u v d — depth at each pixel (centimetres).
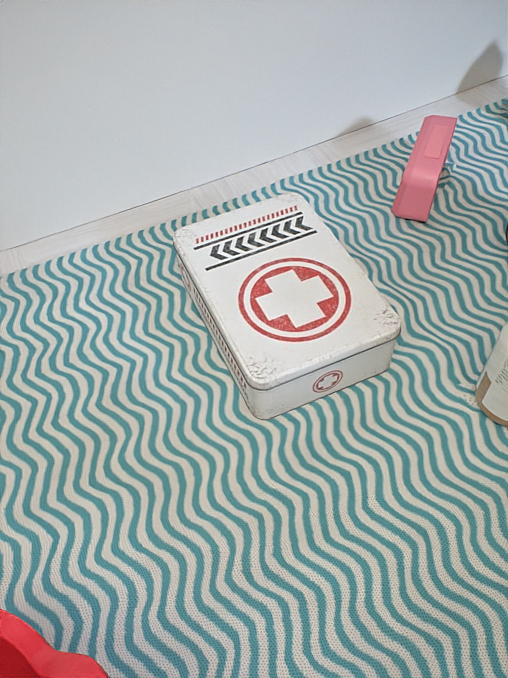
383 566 48.7
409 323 63.0
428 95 88.1
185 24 64.3
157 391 60.0
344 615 46.6
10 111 62.5
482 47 86.5
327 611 46.9
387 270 68.7
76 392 60.3
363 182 79.0
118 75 64.8
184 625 46.7
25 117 63.6
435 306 65.3
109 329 65.3
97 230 75.5
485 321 63.7
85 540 51.0
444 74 86.7
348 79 79.3
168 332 64.6
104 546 50.7
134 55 64.1
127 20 61.4
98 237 74.7
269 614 46.9
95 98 65.5
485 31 84.6
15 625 34.4
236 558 49.5
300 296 57.7
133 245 73.4
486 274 67.9
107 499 53.2
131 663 45.3
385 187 78.1
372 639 45.6
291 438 56.1
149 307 67.0
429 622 46.2
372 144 84.1
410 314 63.7
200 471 54.4
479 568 48.4
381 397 58.4
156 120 70.6
